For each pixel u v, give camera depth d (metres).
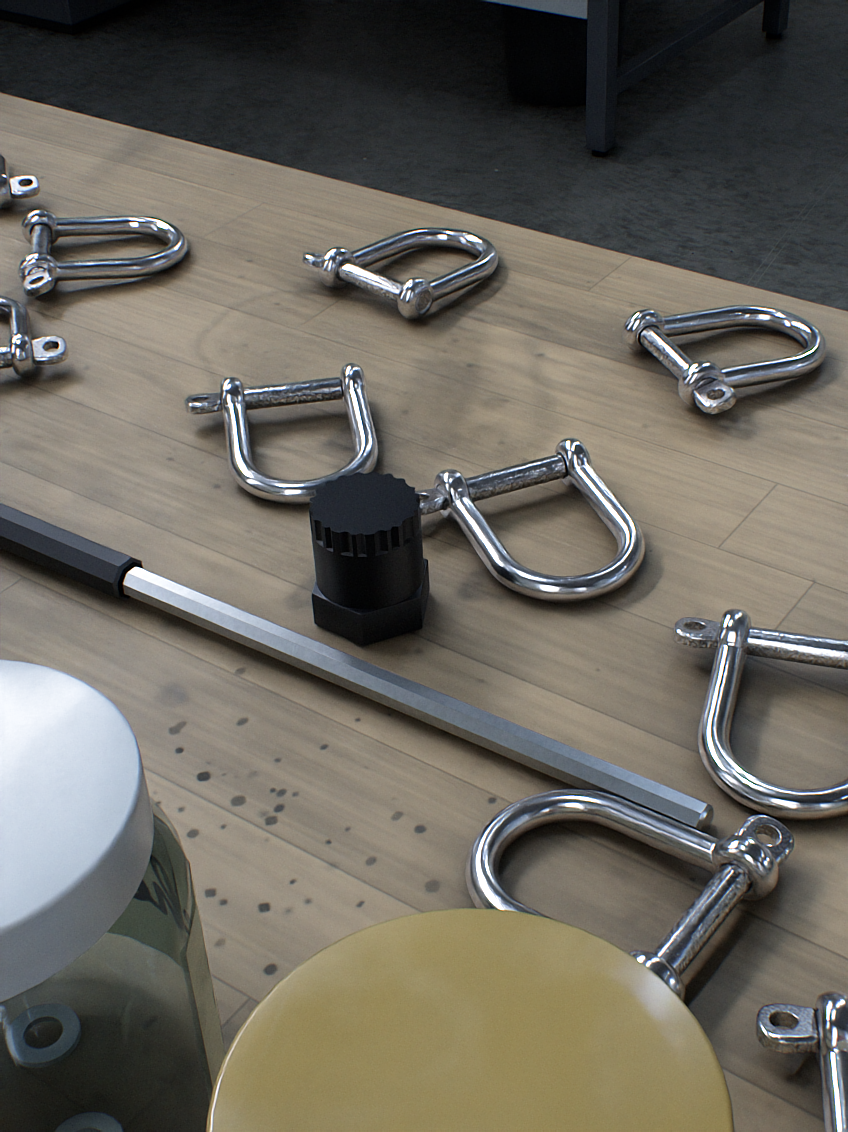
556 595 0.474
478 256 0.655
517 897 0.388
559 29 2.965
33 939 0.264
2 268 0.675
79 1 3.472
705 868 0.384
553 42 2.983
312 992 0.247
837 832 0.401
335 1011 0.243
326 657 0.448
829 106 3.011
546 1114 0.228
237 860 0.402
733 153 2.855
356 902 0.389
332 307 0.635
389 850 0.402
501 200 2.736
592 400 0.571
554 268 0.654
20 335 0.592
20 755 0.292
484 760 0.427
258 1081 0.234
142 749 0.436
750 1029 0.355
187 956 0.300
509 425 0.560
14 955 0.263
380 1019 0.242
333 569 0.456
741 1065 0.348
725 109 3.020
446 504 0.507
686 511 0.514
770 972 0.367
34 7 3.515
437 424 0.562
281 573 0.496
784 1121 0.337
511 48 3.052
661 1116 0.227
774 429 0.551
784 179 2.757
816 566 0.488
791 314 0.598
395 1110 0.229
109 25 3.557
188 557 0.505
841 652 0.438
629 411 0.564
